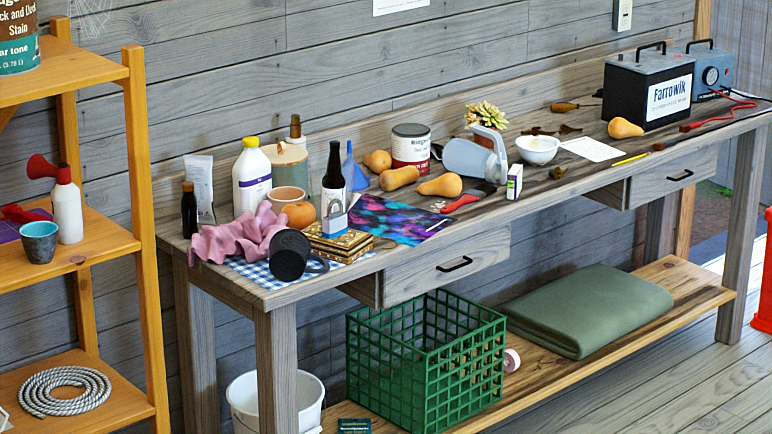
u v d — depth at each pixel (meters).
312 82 3.553
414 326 3.951
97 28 3.048
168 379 3.538
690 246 5.357
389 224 3.312
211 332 3.400
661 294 4.278
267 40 3.405
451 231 3.285
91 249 2.808
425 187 3.475
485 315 4.371
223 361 3.649
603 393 4.278
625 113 3.992
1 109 2.919
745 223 4.376
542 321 4.099
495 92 4.001
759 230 5.502
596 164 3.719
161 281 3.415
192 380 3.420
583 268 4.450
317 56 3.536
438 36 3.820
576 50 4.276
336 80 3.609
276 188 3.344
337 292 3.868
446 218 3.351
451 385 3.625
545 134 3.925
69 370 3.146
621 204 3.834
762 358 4.481
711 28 5.786
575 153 3.800
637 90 3.929
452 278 3.381
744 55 5.656
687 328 4.700
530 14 4.060
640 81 3.910
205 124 3.355
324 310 3.854
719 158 5.933
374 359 3.681
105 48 3.081
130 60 2.686
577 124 4.039
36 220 2.873
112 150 3.186
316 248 3.127
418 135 3.662
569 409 4.187
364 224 3.313
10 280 2.662
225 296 3.164
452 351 4.314
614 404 4.212
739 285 4.475
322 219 3.108
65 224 2.805
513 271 4.399
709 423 4.093
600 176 3.639
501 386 3.803
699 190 5.932
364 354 3.709
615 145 3.866
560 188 3.547
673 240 5.024
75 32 3.011
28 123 3.001
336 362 3.958
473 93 3.936
